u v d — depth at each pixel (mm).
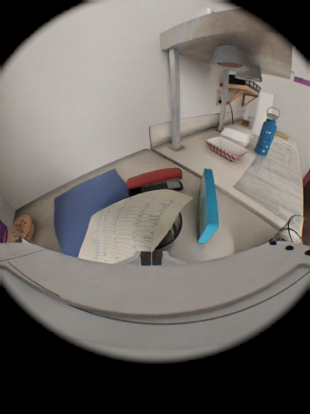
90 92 290
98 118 351
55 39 130
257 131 660
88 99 298
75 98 272
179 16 242
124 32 220
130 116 418
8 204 236
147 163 437
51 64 172
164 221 133
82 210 276
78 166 386
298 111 810
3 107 138
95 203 295
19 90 151
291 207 218
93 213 269
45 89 202
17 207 269
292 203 227
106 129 389
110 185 348
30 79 157
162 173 288
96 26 166
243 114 1050
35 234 209
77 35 158
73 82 242
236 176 348
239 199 278
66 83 231
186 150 500
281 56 124
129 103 388
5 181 215
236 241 193
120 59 278
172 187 318
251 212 241
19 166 240
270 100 484
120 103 369
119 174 396
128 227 153
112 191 328
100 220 223
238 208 255
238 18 82
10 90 131
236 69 274
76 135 332
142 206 177
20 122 195
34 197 310
